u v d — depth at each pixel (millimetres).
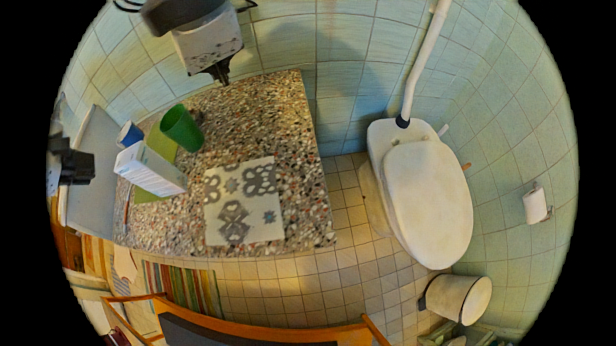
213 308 634
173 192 274
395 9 253
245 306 663
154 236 246
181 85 358
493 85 326
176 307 503
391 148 504
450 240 375
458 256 355
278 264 763
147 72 255
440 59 393
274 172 301
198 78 363
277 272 747
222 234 258
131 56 174
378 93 565
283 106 364
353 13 279
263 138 331
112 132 299
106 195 263
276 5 241
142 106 343
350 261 766
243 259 768
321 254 784
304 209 277
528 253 169
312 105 587
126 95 265
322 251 790
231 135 336
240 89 396
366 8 262
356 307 666
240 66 378
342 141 857
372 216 799
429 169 465
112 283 487
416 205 423
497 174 411
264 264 762
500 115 340
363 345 461
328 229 264
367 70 462
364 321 567
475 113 484
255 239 256
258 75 417
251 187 291
